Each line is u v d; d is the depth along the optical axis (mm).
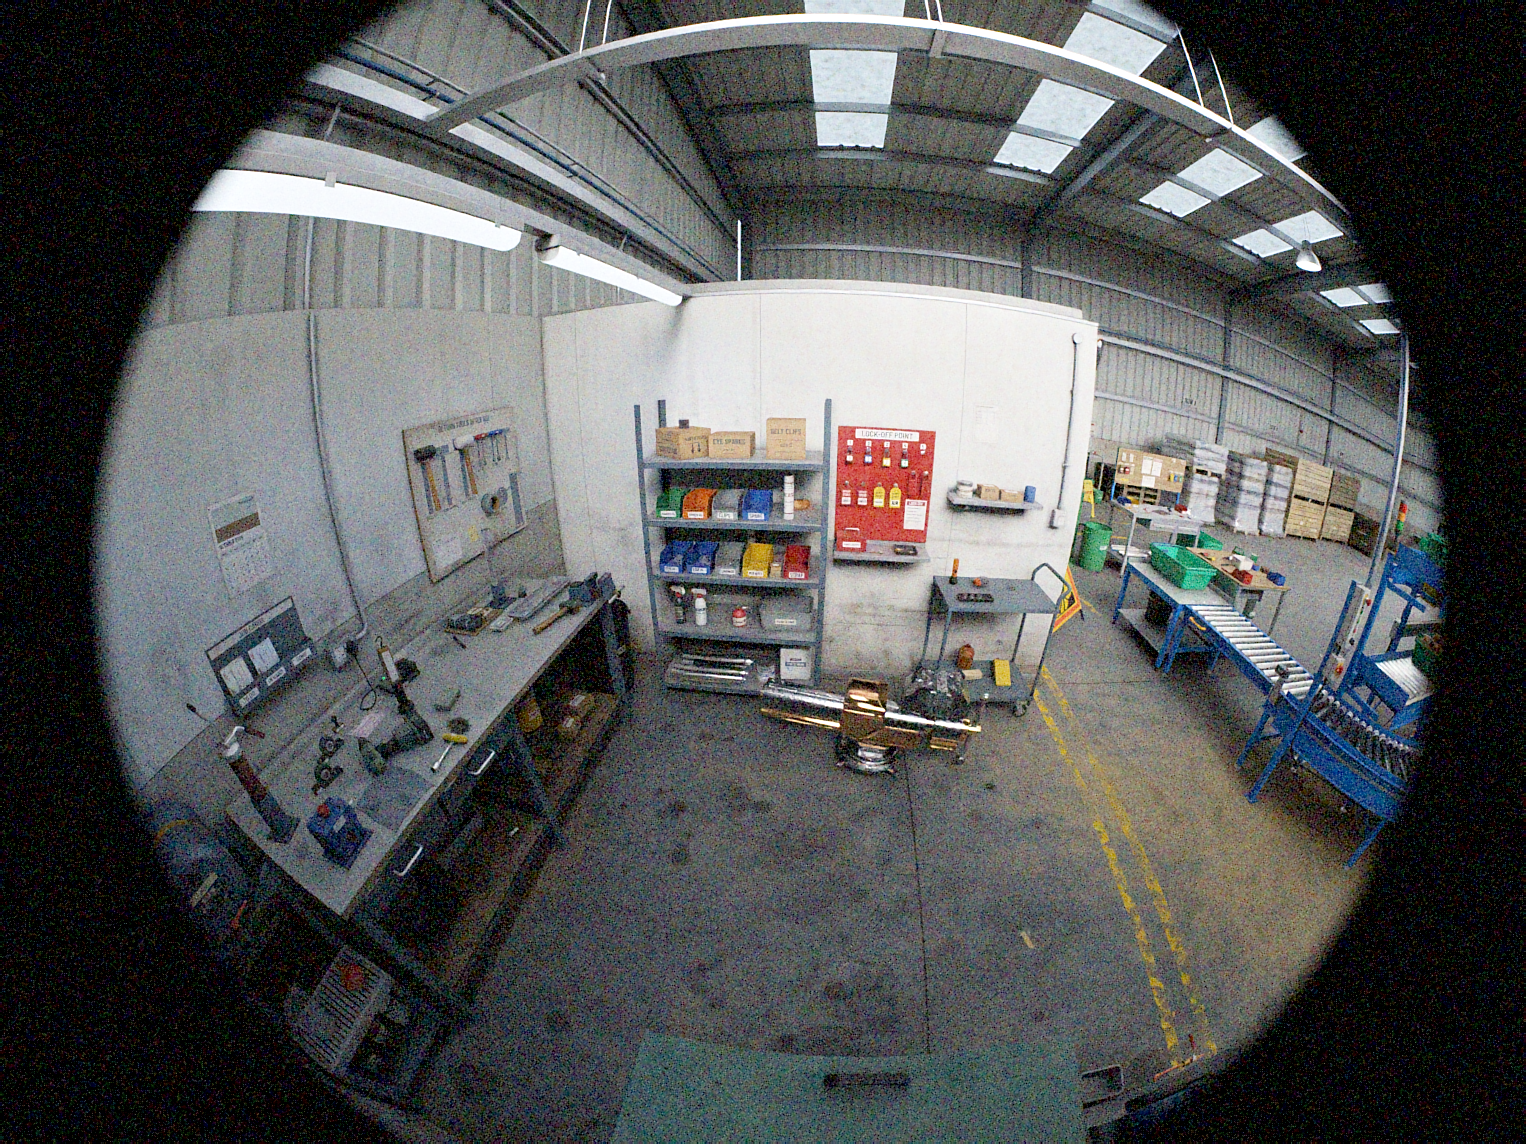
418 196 571
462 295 1894
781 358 2532
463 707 1477
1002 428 2505
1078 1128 294
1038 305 4713
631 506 2989
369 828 918
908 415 2562
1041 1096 386
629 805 2181
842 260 7970
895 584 2965
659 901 1685
